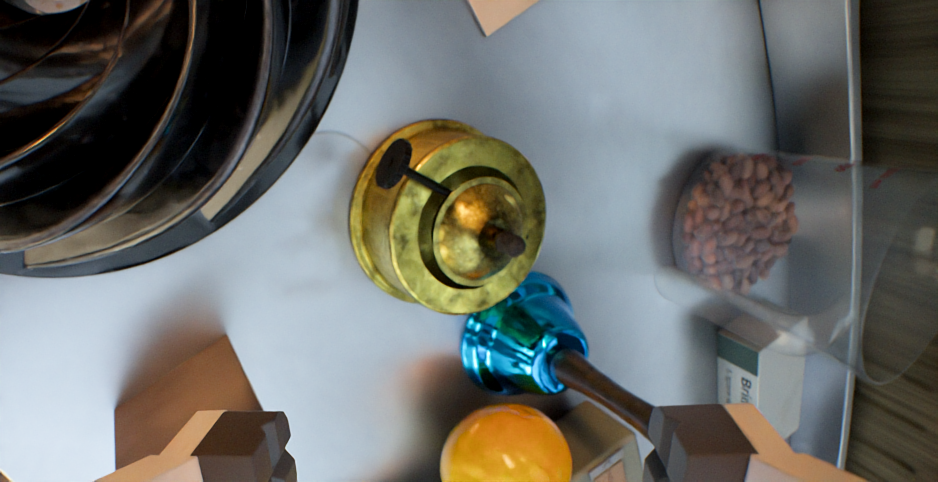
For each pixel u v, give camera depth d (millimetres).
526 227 278
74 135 165
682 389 440
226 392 258
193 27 161
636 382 418
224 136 193
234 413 96
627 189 344
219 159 196
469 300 294
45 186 185
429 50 273
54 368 283
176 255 279
